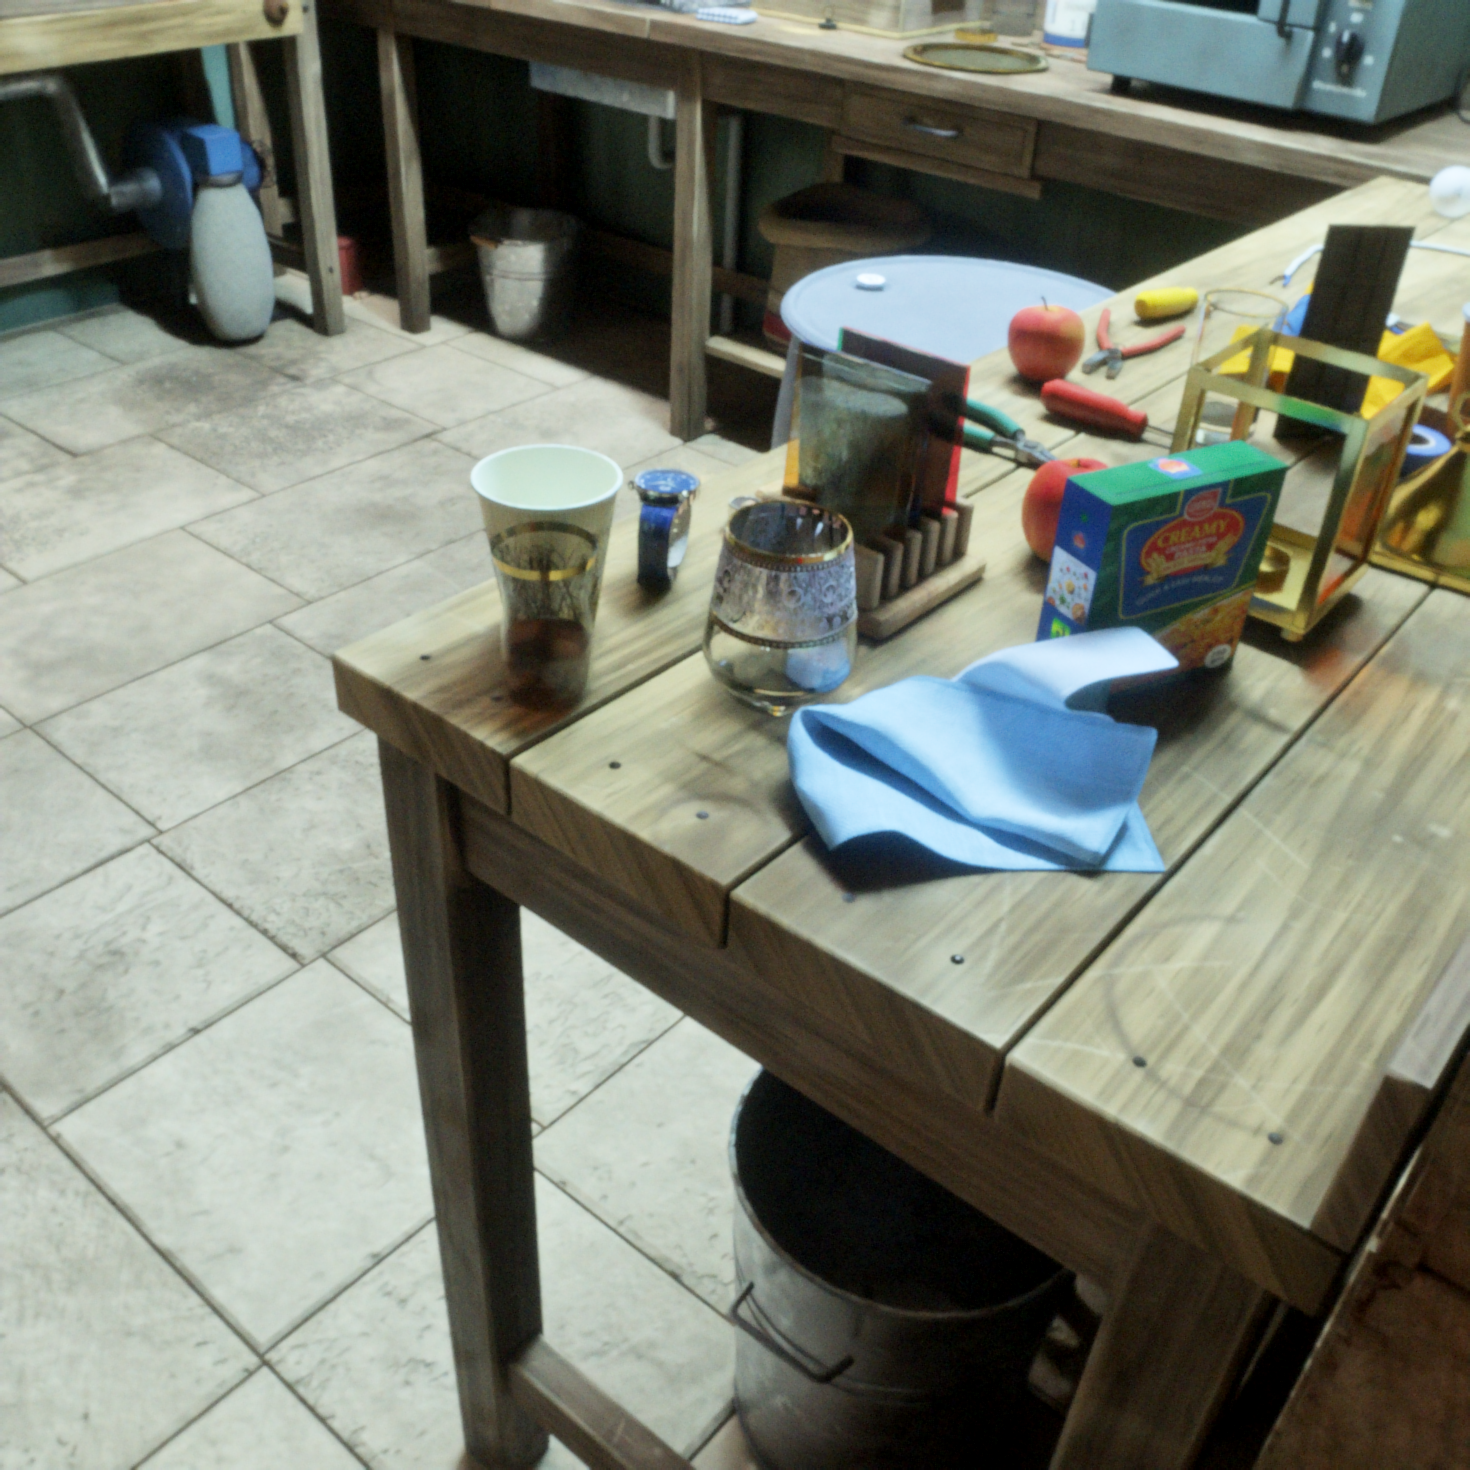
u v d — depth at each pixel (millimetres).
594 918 792
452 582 2623
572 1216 1521
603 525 796
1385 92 2064
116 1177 1529
